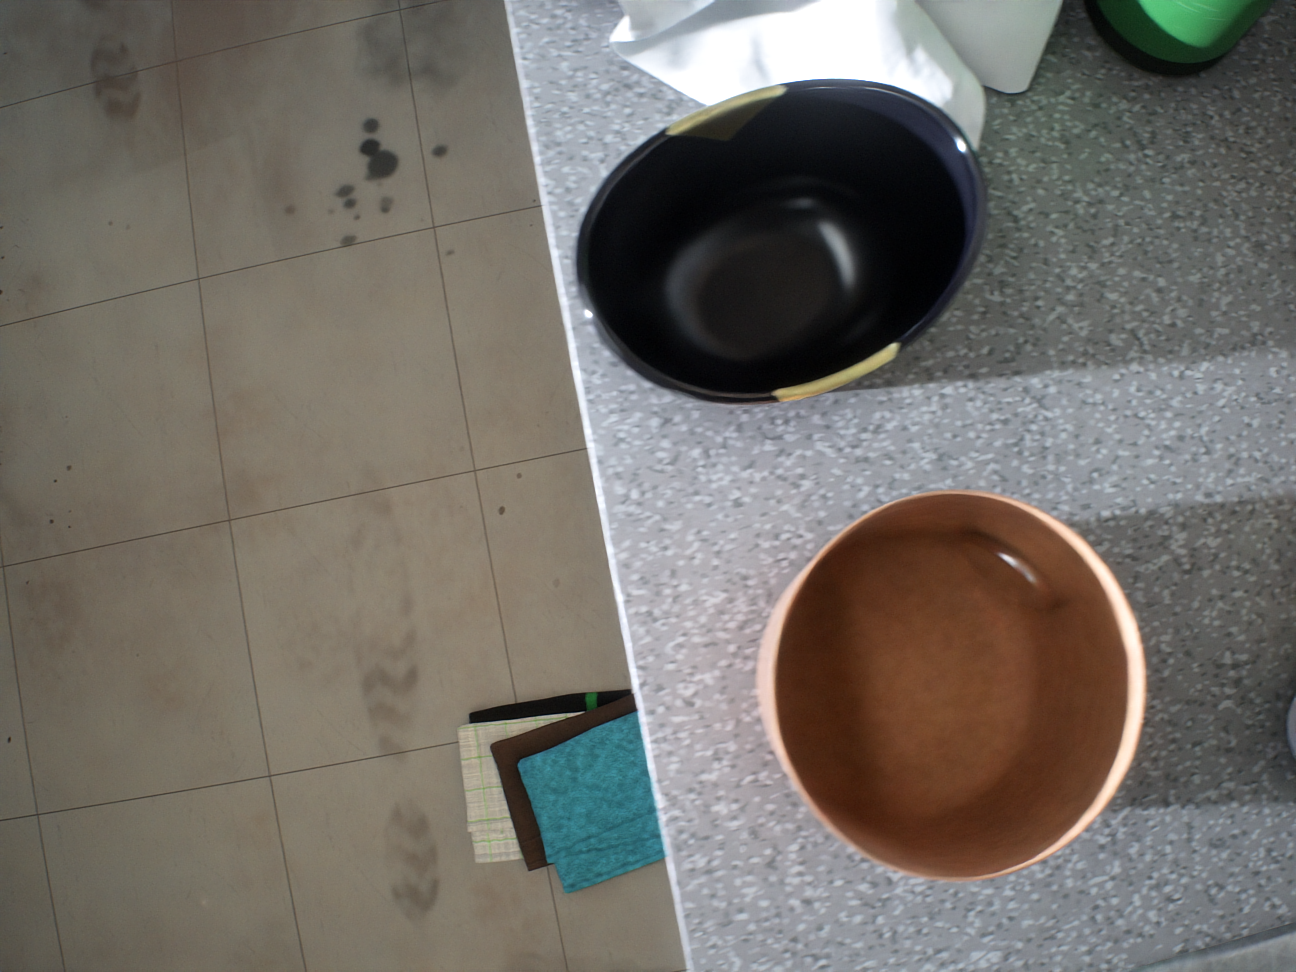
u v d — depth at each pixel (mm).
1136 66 495
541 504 1393
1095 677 395
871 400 479
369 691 1367
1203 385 479
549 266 1430
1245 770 458
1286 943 444
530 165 1447
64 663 1374
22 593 1386
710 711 464
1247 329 482
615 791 1324
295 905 1335
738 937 452
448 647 1372
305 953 1328
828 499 474
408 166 1449
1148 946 449
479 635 1374
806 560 471
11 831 1348
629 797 1325
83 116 1466
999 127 494
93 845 1346
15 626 1380
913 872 353
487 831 1338
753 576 471
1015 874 454
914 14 444
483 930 1330
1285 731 460
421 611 1378
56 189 1453
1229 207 489
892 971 450
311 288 1430
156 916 1334
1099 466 475
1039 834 371
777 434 478
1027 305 484
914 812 449
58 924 1333
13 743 1362
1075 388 479
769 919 453
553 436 1403
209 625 1378
